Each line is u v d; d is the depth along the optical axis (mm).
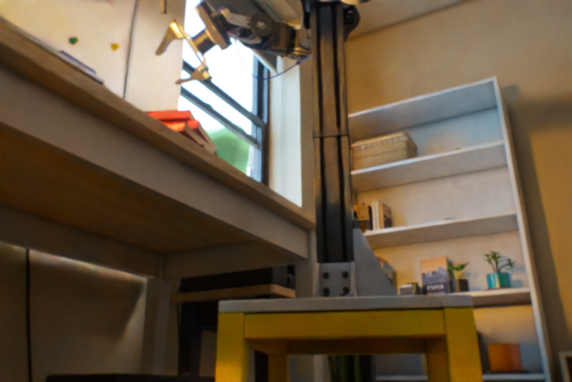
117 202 1062
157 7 1797
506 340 2427
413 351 935
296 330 662
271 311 675
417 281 2719
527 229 2455
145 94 1659
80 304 1300
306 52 1403
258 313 690
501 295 2276
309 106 2805
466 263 2443
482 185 2711
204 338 1691
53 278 1246
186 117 909
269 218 1095
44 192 1009
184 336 1471
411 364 2602
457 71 3018
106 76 1515
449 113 2867
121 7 1627
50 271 1243
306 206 2543
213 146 994
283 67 2834
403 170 2735
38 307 1198
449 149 2864
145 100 1654
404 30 3291
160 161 826
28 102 634
